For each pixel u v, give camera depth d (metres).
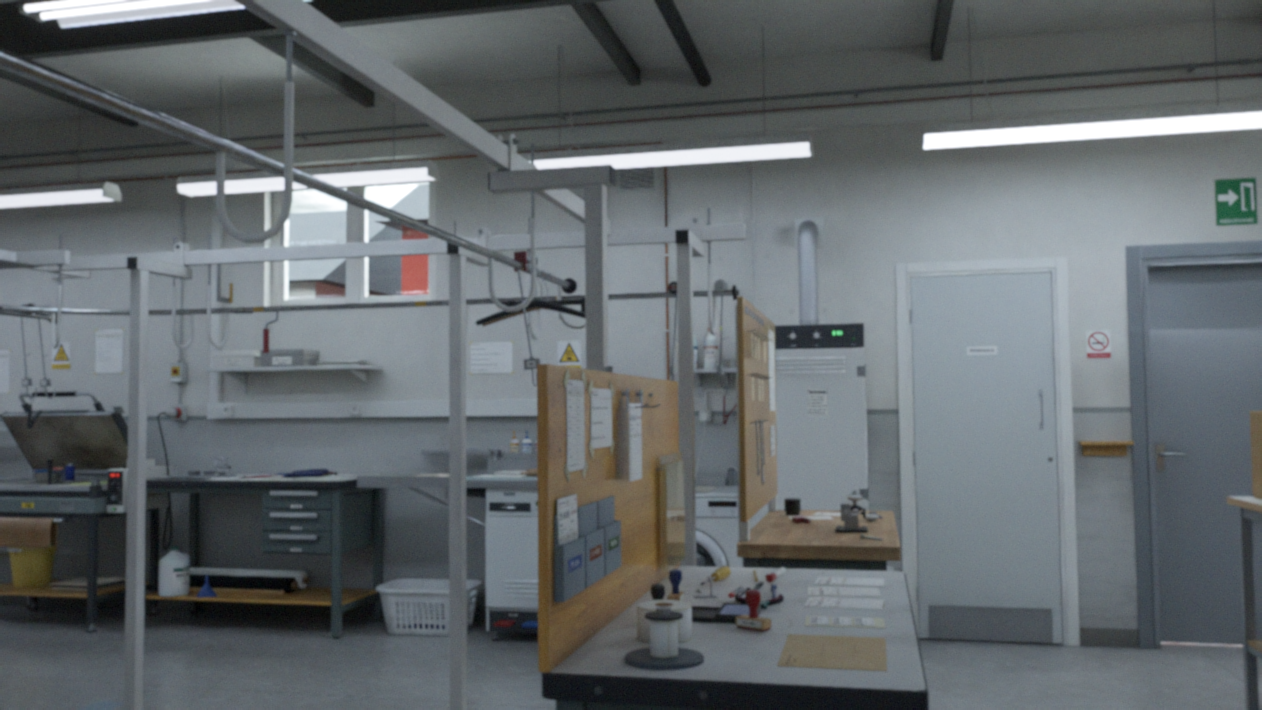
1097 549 5.696
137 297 4.347
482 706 4.641
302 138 6.926
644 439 2.263
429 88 6.735
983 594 5.823
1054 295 5.808
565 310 3.493
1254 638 4.371
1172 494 5.756
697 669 1.588
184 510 6.991
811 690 1.486
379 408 6.638
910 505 5.917
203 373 7.009
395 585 6.435
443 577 6.549
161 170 7.080
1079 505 5.728
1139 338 5.687
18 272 7.387
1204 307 5.765
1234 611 5.658
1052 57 5.874
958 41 5.991
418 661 5.490
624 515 2.067
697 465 6.159
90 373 7.211
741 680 1.521
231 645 5.913
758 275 6.191
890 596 2.186
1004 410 5.845
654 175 6.358
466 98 6.673
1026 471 5.803
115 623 6.570
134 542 4.293
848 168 6.102
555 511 1.622
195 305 7.049
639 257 6.362
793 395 5.459
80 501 6.354
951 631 5.850
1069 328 5.772
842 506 3.191
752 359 3.322
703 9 5.474
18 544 6.345
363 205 2.320
